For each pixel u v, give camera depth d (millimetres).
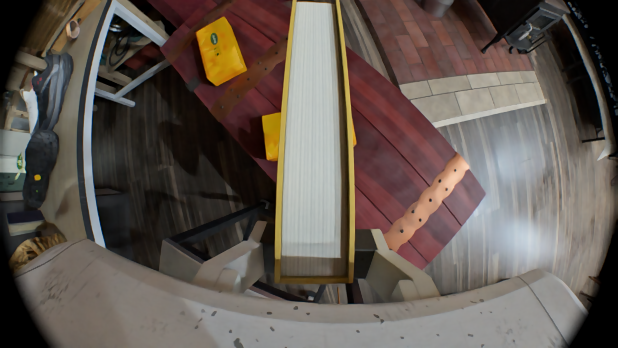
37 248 190
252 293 285
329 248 69
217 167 1037
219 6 507
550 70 800
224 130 1038
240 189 1020
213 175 1038
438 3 803
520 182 851
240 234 1015
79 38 341
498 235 862
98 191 964
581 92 724
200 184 1046
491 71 875
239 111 486
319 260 67
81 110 318
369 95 455
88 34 329
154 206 1081
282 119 75
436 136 436
